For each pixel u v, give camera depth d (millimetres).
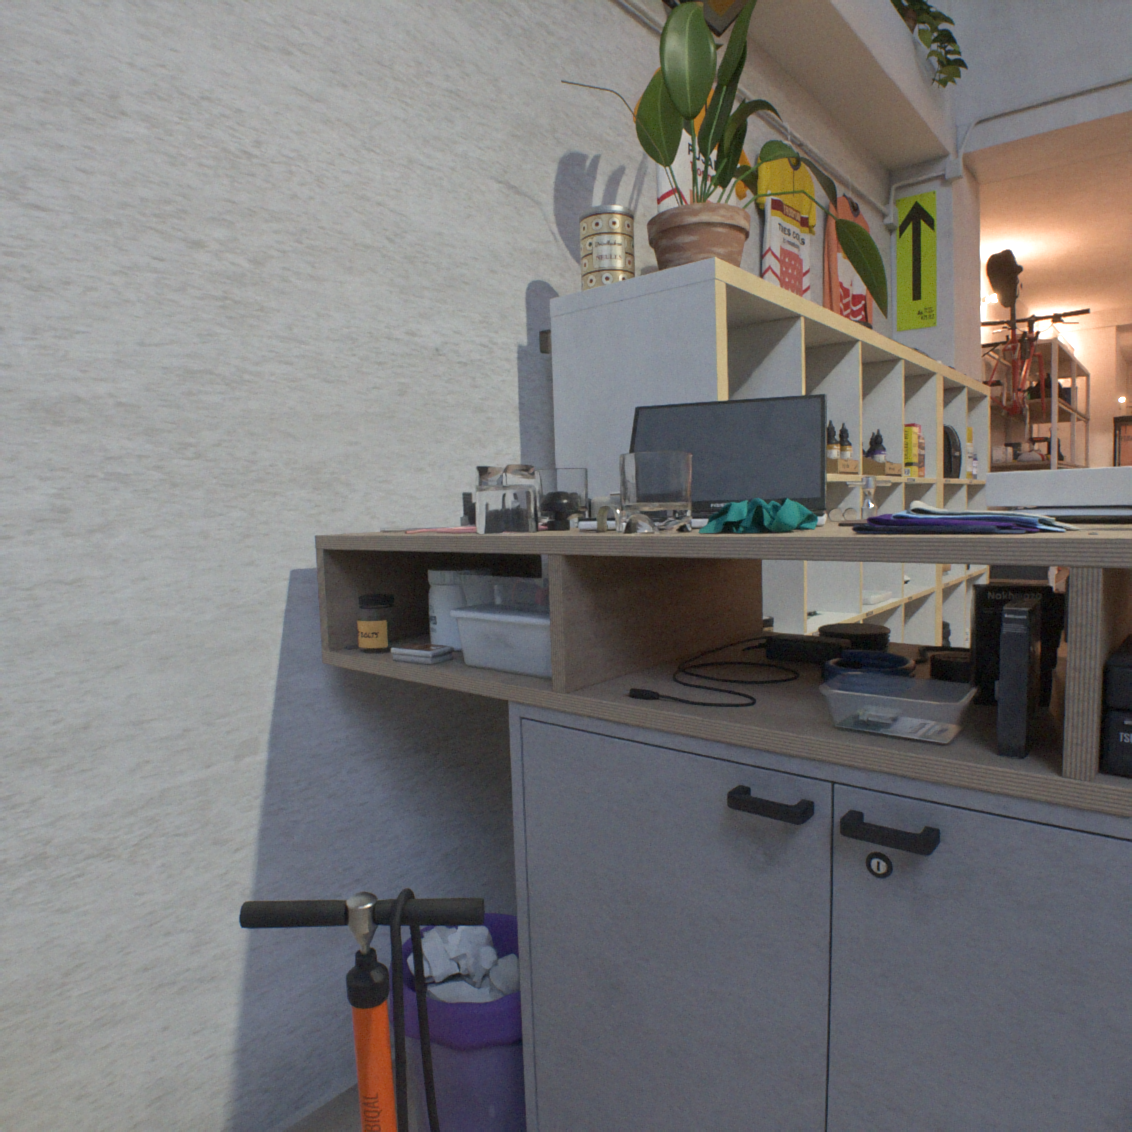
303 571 1290
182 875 1144
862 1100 717
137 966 1094
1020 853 613
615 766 881
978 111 3326
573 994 955
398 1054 766
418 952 839
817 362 1973
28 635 982
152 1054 1110
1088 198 3901
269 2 1200
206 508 1160
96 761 1049
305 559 1292
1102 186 3741
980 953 638
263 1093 1250
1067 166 3510
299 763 1294
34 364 976
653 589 1050
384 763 1429
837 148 3025
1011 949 622
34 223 968
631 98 1957
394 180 1403
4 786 963
